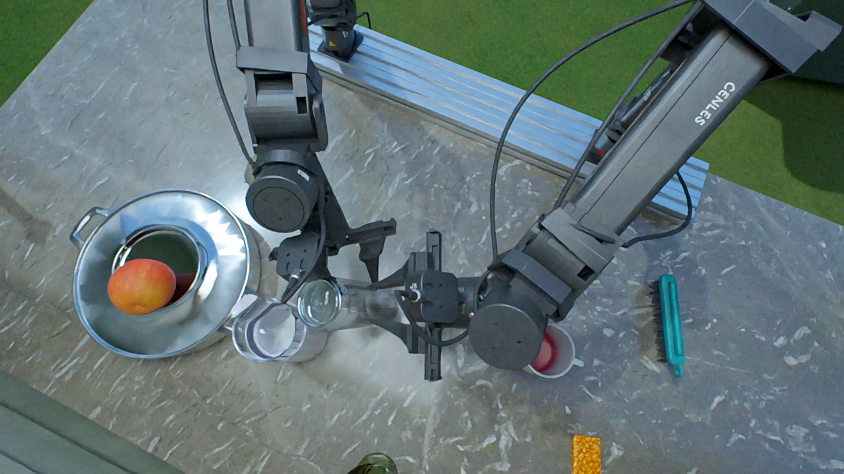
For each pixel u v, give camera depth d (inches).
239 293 25.13
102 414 25.25
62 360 26.11
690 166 28.90
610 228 13.47
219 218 26.44
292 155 15.13
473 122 29.40
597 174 13.43
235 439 24.93
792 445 25.14
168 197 26.82
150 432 24.99
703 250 28.56
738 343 26.81
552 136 29.15
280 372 26.04
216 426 25.12
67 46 32.78
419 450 24.86
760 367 26.41
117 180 29.60
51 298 27.19
